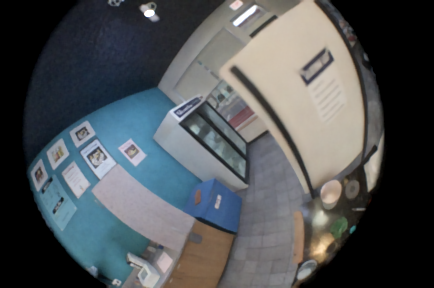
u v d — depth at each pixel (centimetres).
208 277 48.9
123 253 53.9
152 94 271.6
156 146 199.0
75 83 67.3
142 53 147.3
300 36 17.2
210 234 98.7
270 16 121.0
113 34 69.5
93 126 127.3
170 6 89.1
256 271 42.3
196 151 178.6
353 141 19.5
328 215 19.3
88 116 125.5
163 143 196.1
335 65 14.4
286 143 38.4
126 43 100.9
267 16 124.1
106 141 135.6
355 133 17.5
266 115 36.4
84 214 54.0
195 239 82.2
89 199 73.0
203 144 166.9
